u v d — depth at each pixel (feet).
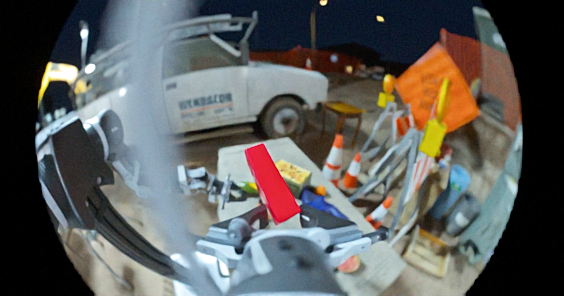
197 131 10.206
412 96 3.910
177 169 1.261
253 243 0.208
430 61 2.621
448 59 1.816
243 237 0.284
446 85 0.729
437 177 1.946
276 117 7.686
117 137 0.572
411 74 3.681
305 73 7.107
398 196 3.174
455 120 2.165
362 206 3.973
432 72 2.706
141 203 3.432
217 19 4.817
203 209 3.964
